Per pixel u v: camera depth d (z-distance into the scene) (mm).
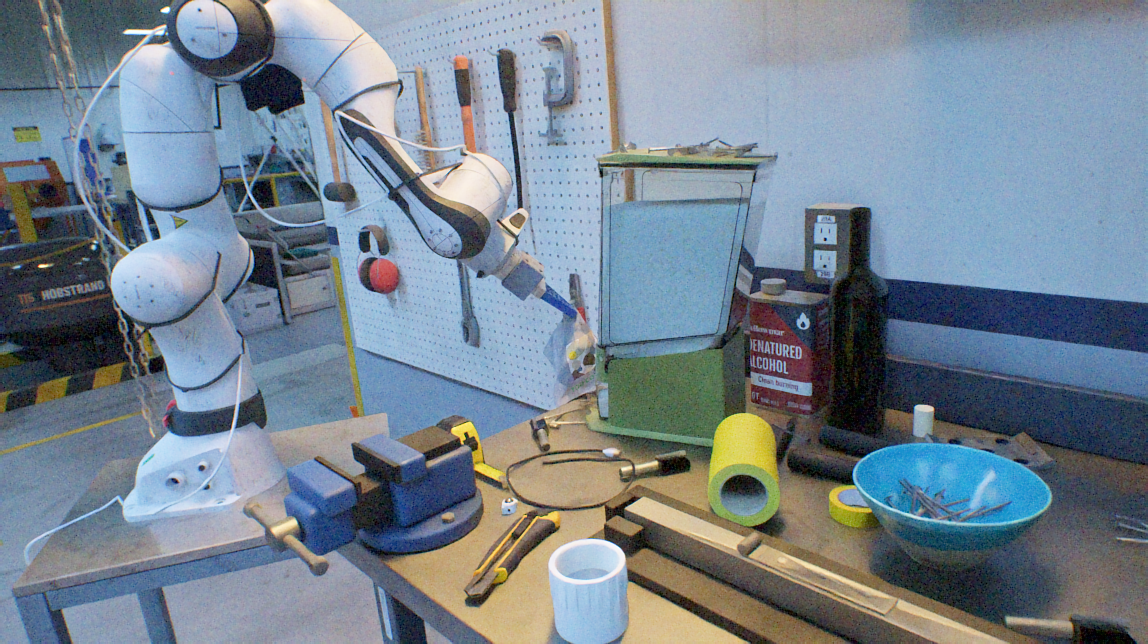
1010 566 702
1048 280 911
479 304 1785
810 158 1100
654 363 1010
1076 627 593
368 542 827
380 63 998
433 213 1009
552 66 1407
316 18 956
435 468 834
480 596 724
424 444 851
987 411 976
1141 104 804
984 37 897
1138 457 864
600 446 1037
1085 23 822
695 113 1229
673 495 886
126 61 918
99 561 937
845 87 1036
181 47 881
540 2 1389
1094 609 636
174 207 987
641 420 1046
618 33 1305
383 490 811
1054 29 844
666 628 657
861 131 1035
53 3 1416
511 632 669
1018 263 931
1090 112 839
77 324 4798
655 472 947
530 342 1673
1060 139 866
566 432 1093
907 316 1052
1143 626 611
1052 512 784
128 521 1035
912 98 975
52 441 3742
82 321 4813
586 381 1276
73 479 3267
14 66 11698
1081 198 865
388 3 1797
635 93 1310
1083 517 770
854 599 603
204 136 978
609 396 1064
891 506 759
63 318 4736
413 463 800
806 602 633
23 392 4307
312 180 11557
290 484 801
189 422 1040
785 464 939
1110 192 844
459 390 2002
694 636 644
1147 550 708
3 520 2938
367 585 2307
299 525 759
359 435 1270
